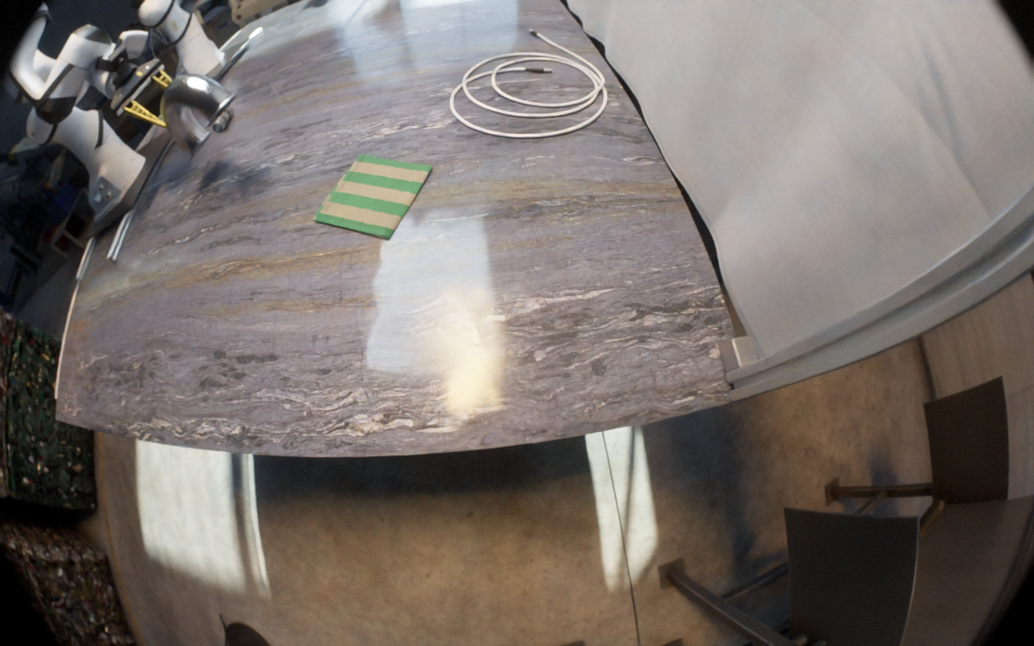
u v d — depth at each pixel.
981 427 0.298
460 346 0.315
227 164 0.429
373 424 0.285
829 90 0.150
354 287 0.337
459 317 0.326
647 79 0.419
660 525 1.000
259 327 0.318
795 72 0.174
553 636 0.843
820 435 1.092
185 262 0.353
